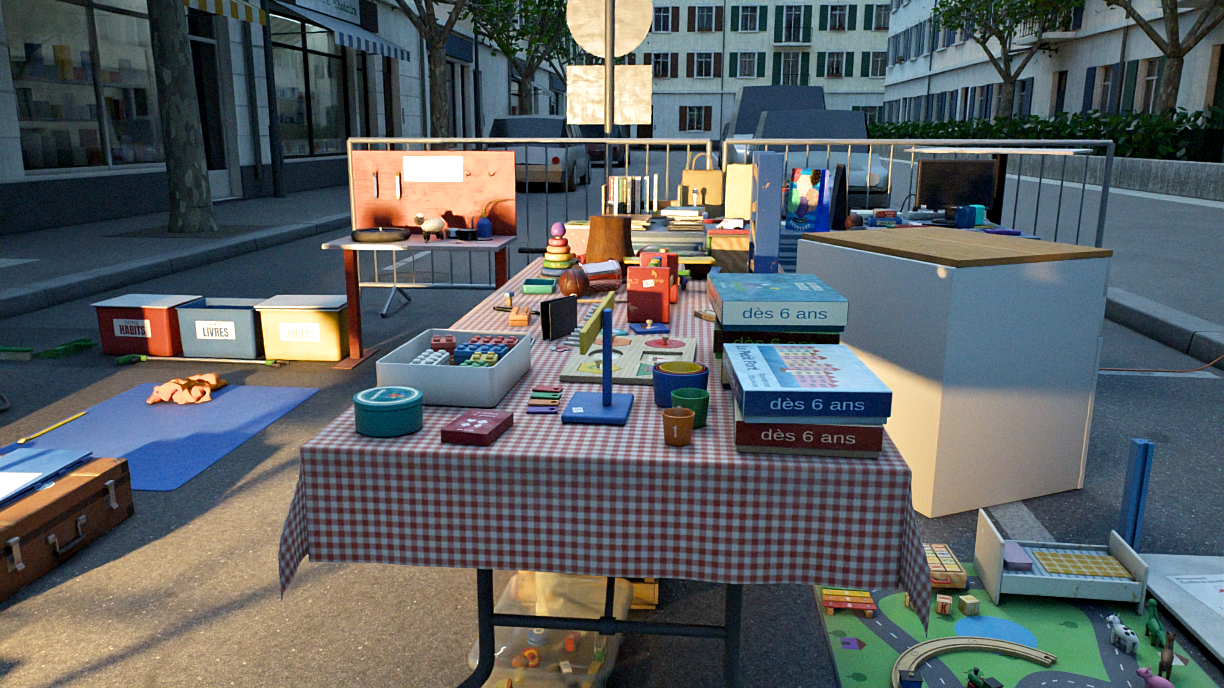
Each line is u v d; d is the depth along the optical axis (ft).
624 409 4.154
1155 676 6.084
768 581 3.684
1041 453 9.346
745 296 4.575
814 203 11.833
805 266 10.502
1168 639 6.363
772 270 6.803
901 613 7.137
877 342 9.438
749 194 12.018
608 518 3.695
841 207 12.248
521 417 4.169
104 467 8.640
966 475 8.999
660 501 3.664
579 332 3.991
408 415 3.902
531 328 6.062
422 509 3.775
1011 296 8.712
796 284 4.941
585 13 20.550
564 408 4.307
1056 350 9.106
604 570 3.737
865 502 3.578
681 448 3.764
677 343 5.465
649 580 7.177
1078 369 9.288
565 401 4.420
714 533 3.660
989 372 8.817
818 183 11.762
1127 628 6.606
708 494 3.636
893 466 3.568
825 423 3.630
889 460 3.634
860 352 9.711
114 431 11.421
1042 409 9.212
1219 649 6.420
